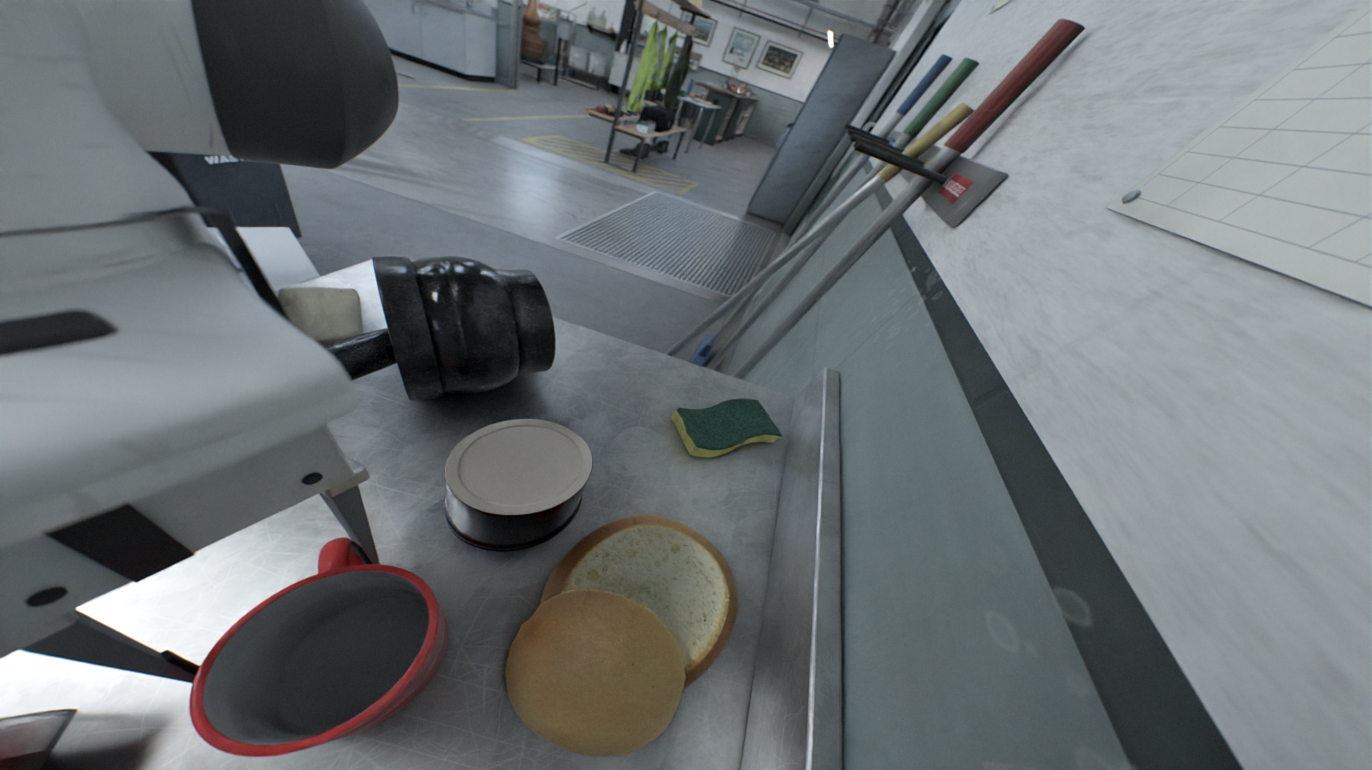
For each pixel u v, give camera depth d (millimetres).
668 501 384
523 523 259
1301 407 134
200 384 71
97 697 205
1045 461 205
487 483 256
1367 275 135
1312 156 169
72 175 76
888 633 234
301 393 80
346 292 458
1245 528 131
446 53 5472
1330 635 107
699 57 8541
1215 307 173
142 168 89
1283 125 186
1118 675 139
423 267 328
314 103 142
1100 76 353
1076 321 235
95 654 140
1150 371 183
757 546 373
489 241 2309
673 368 546
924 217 561
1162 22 315
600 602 247
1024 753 150
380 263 315
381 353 303
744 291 923
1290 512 124
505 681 252
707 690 277
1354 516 113
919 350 377
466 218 2451
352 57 142
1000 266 333
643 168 4586
